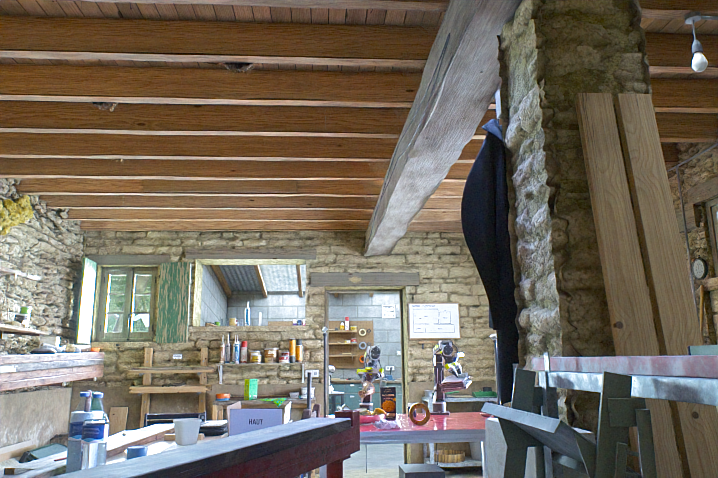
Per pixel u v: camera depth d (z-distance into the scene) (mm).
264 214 6143
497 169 2166
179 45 2829
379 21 2907
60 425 5932
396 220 5078
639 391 861
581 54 1744
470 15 2058
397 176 4012
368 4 2443
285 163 4766
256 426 2780
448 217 6271
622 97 1675
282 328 6478
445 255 6823
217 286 8844
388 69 3391
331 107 3856
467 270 6784
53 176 4639
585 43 1751
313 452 1048
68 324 6154
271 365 6404
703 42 3038
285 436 929
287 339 6478
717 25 2981
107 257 6515
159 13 2816
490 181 2148
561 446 1054
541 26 1749
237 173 4717
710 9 2515
